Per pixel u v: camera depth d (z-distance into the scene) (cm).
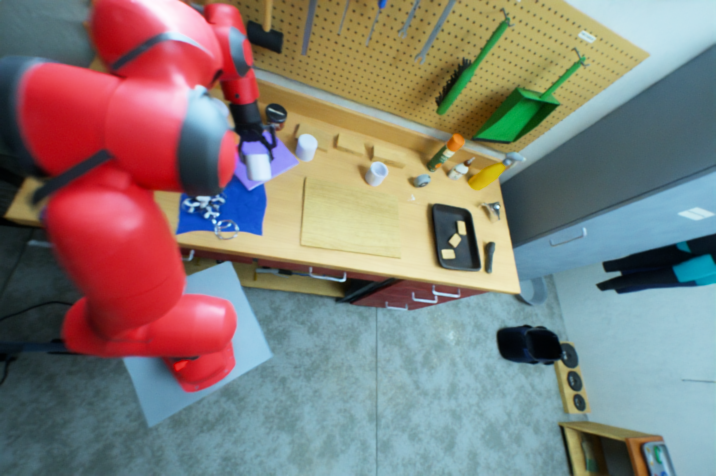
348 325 182.0
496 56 87.9
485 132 106.7
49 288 136.5
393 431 169.3
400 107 107.5
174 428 134.9
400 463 164.6
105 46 26.6
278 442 147.4
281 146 102.7
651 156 93.1
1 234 137.2
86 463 121.0
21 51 94.9
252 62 60.5
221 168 30.1
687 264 134.4
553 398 219.2
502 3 74.8
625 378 206.0
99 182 26.1
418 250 109.5
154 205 29.1
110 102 24.9
